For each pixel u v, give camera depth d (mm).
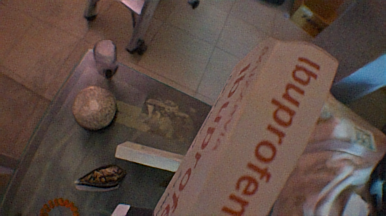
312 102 62
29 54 1129
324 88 63
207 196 57
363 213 712
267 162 59
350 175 796
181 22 1521
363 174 809
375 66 1149
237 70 101
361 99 1848
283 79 62
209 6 1661
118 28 1363
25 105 1029
